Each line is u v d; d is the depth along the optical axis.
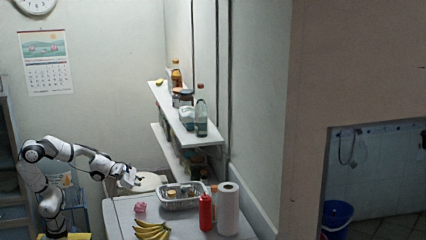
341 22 2.084
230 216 2.562
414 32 2.195
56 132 4.376
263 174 2.560
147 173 4.082
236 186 2.537
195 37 3.365
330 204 5.514
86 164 4.583
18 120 4.243
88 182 4.669
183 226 2.680
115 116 4.451
